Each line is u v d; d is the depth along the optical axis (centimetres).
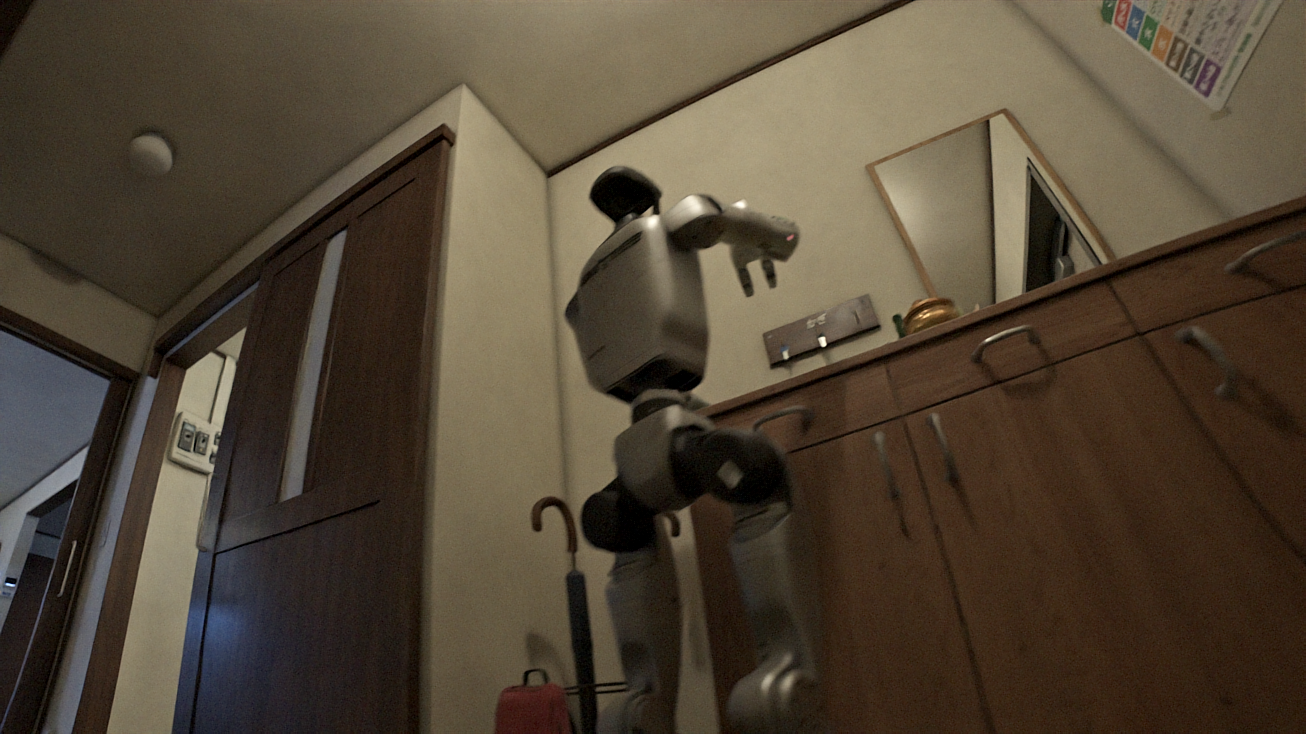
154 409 261.8
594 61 209.6
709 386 170.6
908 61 176.9
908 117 169.0
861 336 151.6
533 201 232.0
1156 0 109.2
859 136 176.3
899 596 84.8
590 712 123.9
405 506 130.5
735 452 77.3
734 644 95.5
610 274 103.6
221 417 326.7
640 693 81.2
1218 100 104.1
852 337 152.9
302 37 191.0
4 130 203.2
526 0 188.3
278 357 193.7
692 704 136.5
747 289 139.4
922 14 181.3
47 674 214.0
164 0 172.3
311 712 121.6
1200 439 70.0
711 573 102.9
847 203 169.4
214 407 324.8
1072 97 141.7
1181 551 66.7
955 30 171.4
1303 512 62.5
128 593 224.0
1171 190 120.1
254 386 195.5
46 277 259.4
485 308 176.9
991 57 160.4
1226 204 111.5
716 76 216.1
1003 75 156.0
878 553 89.2
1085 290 85.6
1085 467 76.7
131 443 258.9
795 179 183.2
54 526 585.6
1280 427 66.3
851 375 103.5
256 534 158.8
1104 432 76.9
